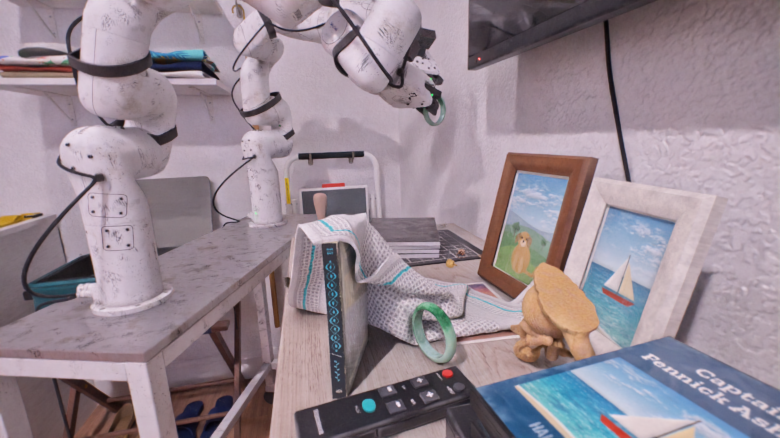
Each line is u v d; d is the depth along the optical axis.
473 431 0.255
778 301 0.348
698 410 0.223
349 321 0.372
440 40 1.107
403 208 1.695
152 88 0.612
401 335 0.441
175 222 1.441
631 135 0.489
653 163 0.461
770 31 0.338
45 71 1.119
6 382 0.563
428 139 1.282
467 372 0.401
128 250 0.612
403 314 0.434
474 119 0.930
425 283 0.452
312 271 0.476
